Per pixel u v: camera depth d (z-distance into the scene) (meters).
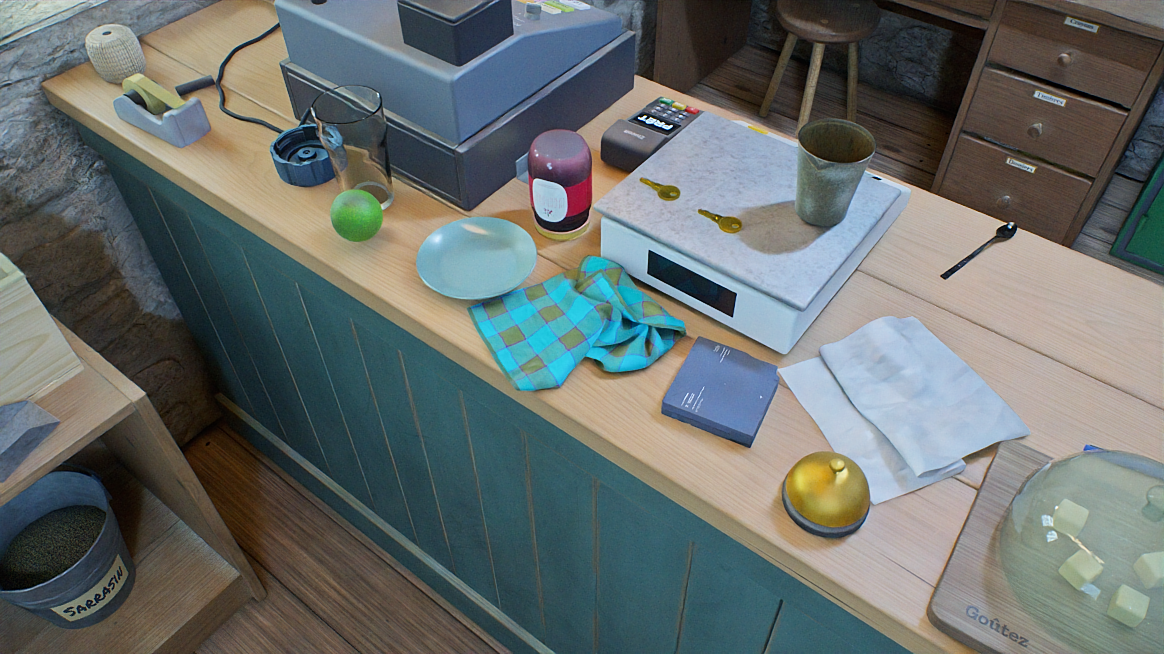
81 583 1.486
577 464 1.026
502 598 1.578
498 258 1.097
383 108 1.160
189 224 1.435
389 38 1.099
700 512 0.884
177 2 1.538
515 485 1.225
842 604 0.820
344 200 1.061
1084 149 2.120
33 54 1.373
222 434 2.042
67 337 1.363
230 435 2.043
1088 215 2.358
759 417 0.908
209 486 1.945
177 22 1.525
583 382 0.967
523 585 1.461
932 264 1.096
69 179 1.513
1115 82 1.987
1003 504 0.836
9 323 1.189
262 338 1.552
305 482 1.912
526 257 1.088
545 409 0.963
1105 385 0.962
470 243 1.117
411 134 1.140
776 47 3.224
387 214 1.165
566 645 1.509
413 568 1.772
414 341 1.108
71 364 1.295
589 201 1.102
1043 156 2.194
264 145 1.273
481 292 1.056
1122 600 0.746
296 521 1.884
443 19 1.021
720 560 0.983
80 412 1.263
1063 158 2.165
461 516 1.451
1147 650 0.738
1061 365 0.982
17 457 1.183
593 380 0.969
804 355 0.993
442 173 1.147
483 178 1.153
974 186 2.362
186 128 1.256
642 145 1.186
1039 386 0.961
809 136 0.974
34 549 1.549
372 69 1.123
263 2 1.574
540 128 1.208
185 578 1.663
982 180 2.336
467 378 1.075
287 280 1.306
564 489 1.130
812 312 0.982
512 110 1.156
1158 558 0.772
